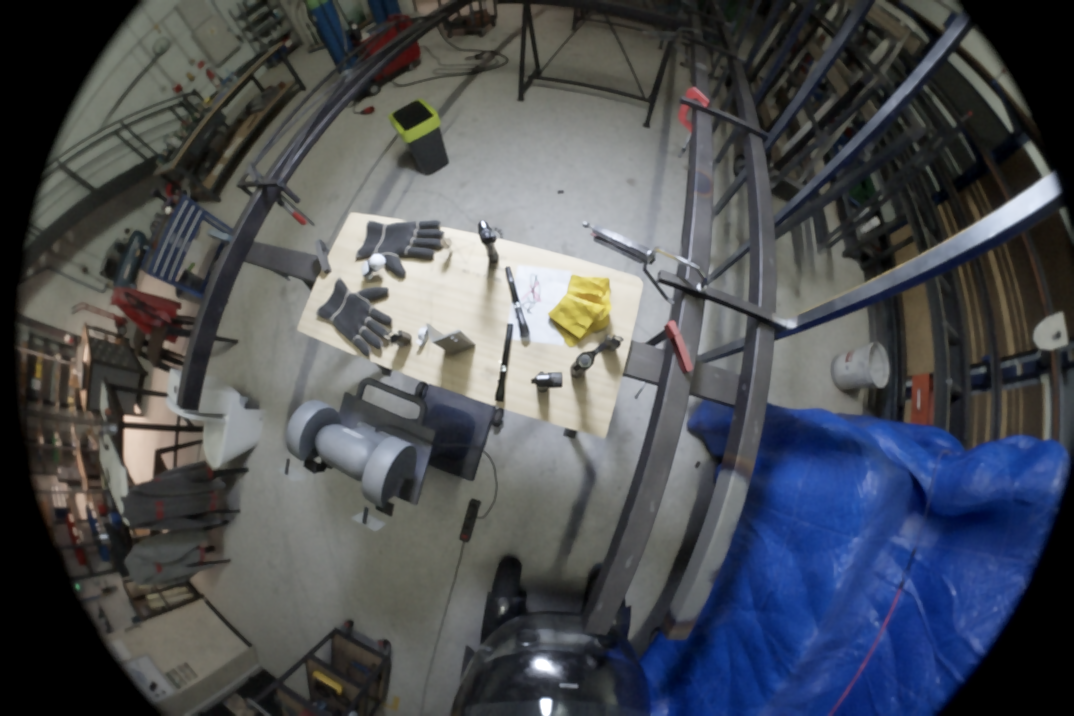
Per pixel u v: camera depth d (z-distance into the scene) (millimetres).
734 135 1100
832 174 467
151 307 876
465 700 460
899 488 429
